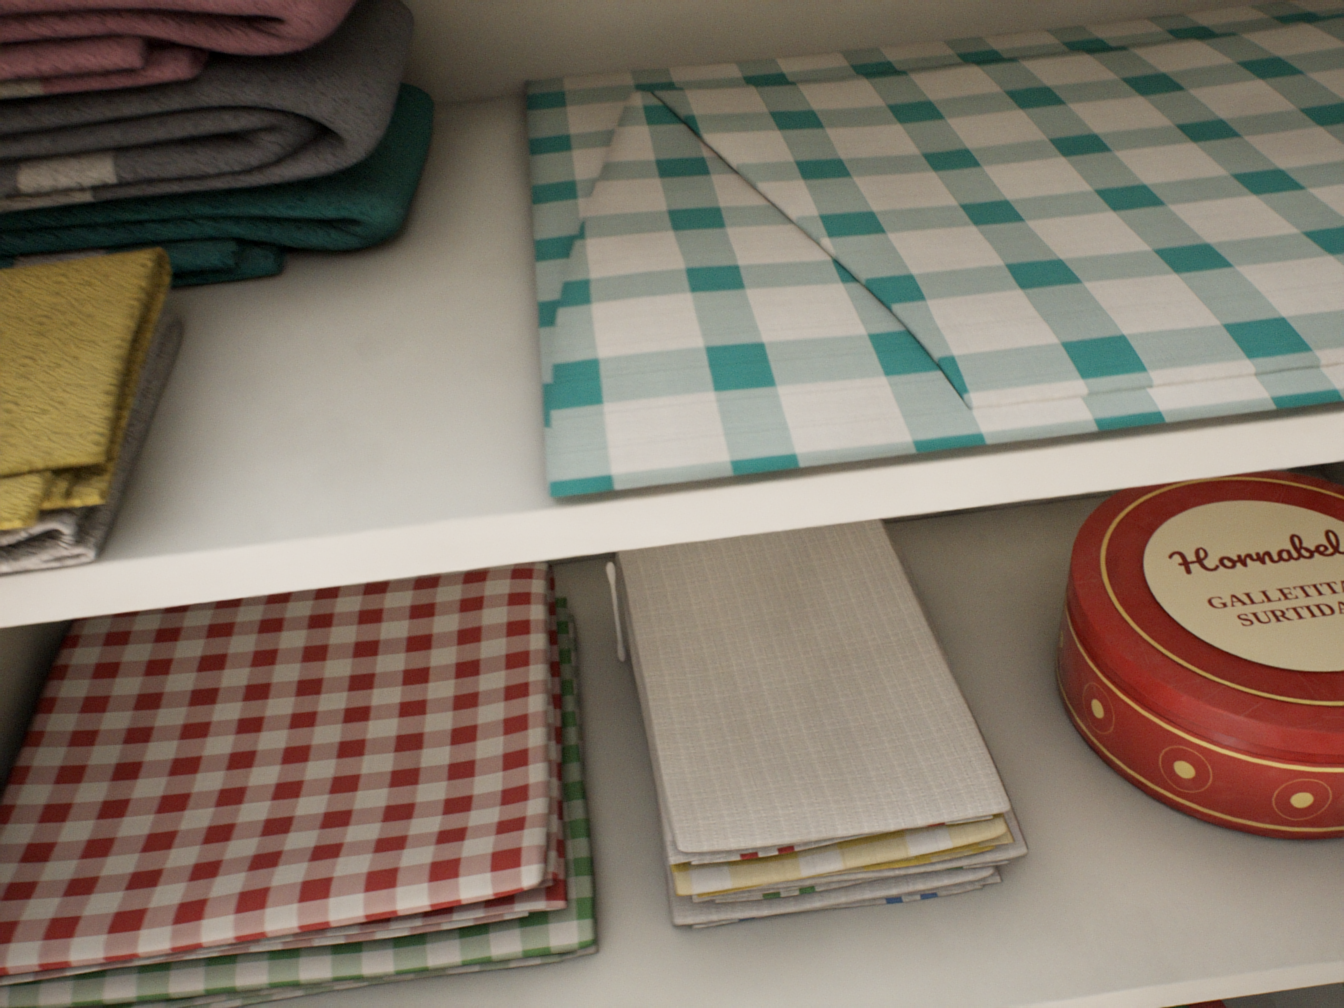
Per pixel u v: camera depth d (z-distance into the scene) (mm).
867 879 564
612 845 608
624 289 411
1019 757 633
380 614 683
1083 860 583
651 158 496
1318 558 616
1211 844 585
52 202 431
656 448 345
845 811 550
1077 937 552
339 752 614
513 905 546
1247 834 587
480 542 348
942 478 352
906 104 527
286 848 563
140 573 342
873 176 469
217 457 375
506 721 617
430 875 538
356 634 674
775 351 378
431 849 552
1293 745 542
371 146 439
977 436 344
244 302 452
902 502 356
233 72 429
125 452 371
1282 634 578
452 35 580
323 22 418
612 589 672
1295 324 368
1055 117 503
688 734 595
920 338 376
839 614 653
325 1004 552
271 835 571
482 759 601
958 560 753
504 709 624
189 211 449
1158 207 435
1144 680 571
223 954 541
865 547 689
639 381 369
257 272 460
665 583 679
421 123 543
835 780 565
